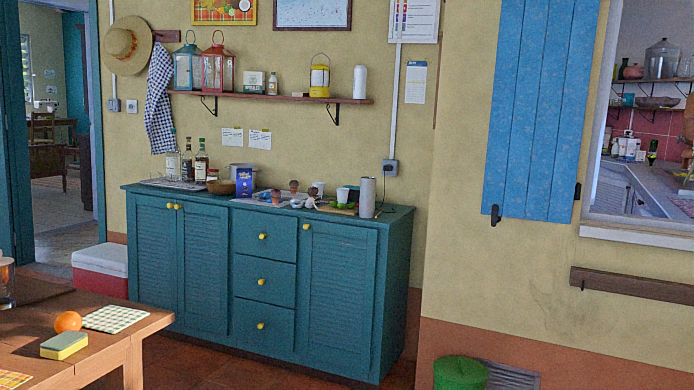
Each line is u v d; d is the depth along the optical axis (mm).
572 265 2205
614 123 5793
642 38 5407
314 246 2574
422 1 2610
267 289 2709
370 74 2779
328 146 2937
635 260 2111
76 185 7354
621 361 2186
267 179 3124
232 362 2830
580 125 2045
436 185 2376
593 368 2233
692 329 2072
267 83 3025
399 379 2740
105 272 3242
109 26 3403
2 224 4011
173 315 1623
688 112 4272
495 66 2115
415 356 2925
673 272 2066
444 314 2456
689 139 4268
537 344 2307
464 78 2257
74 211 5915
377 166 2843
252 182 3002
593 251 2165
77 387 1397
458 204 2350
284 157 3056
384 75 2751
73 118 10135
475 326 2407
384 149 2813
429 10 2604
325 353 2630
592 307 2200
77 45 9809
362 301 2515
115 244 3550
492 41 2191
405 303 2861
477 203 2317
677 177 3736
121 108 3471
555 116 2070
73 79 9979
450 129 2313
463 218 2351
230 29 3064
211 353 2914
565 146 2075
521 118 2113
